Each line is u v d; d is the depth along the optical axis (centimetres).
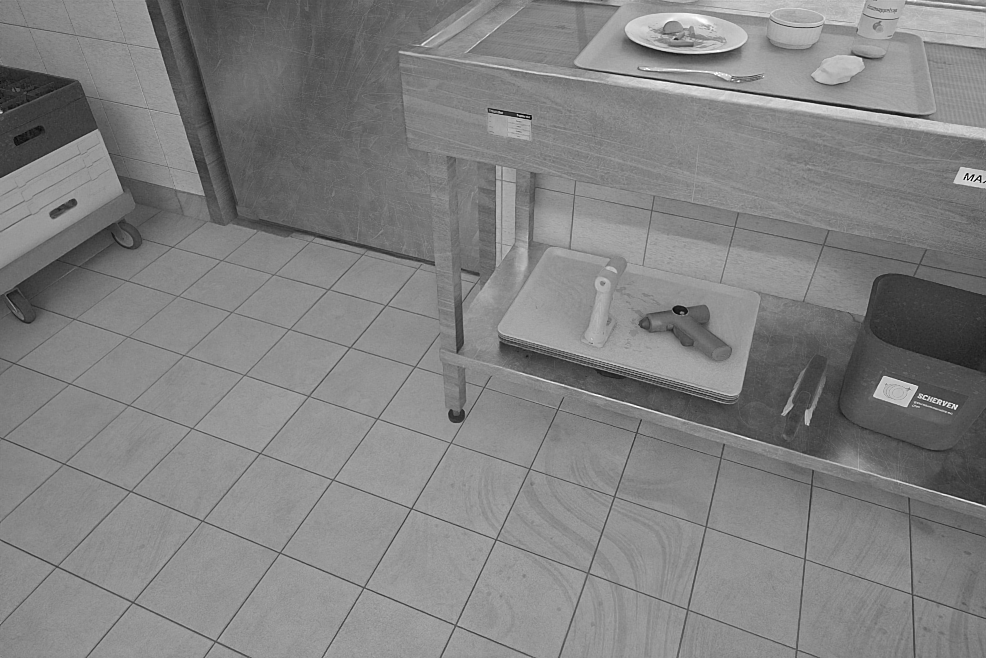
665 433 168.6
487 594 137.4
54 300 208.6
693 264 177.6
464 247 211.0
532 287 168.9
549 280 171.2
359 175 209.9
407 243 219.2
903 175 96.5
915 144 93.6
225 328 198.6
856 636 130.9
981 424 139.5
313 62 191.7
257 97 206.9
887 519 150.2
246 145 220.5
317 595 137.4
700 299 165.3
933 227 99.2
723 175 106.5
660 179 111.0
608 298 148.7
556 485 157.2
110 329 198.4
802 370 151.3
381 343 193.6
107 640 130.7
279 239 233.1
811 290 169.3
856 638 130.6
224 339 195.0
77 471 160.5
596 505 153.1
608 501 153.9
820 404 143.7
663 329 154.9
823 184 101.5
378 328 198.4
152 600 136.7
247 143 219.8
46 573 141.1
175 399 177.7
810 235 161.0
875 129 94.4
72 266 221.7
